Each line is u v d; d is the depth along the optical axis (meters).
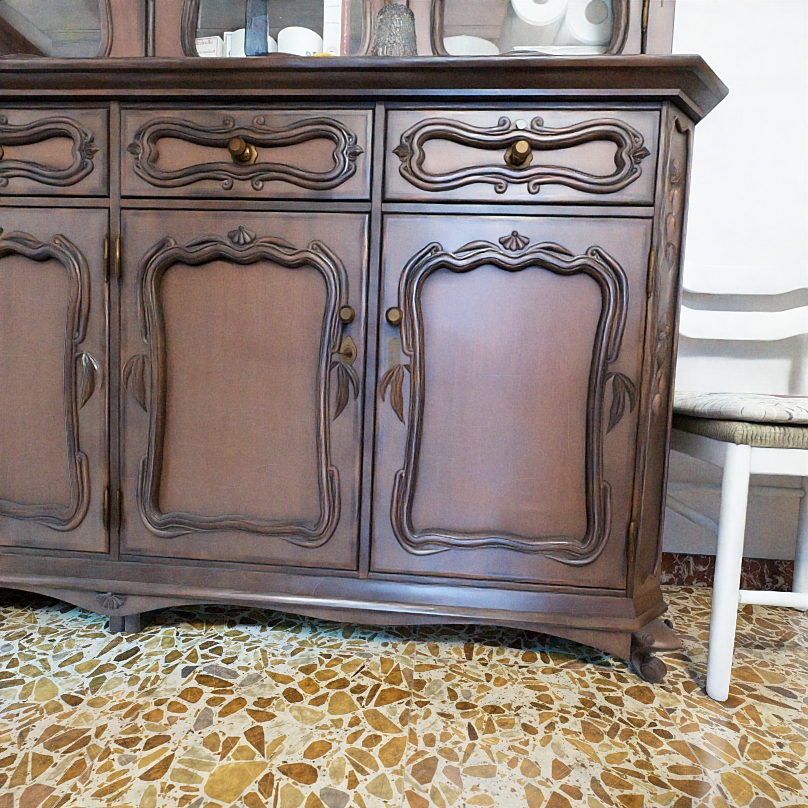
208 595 0.875
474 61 0.755
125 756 0.653
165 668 0.841
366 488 0.860
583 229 0.802
